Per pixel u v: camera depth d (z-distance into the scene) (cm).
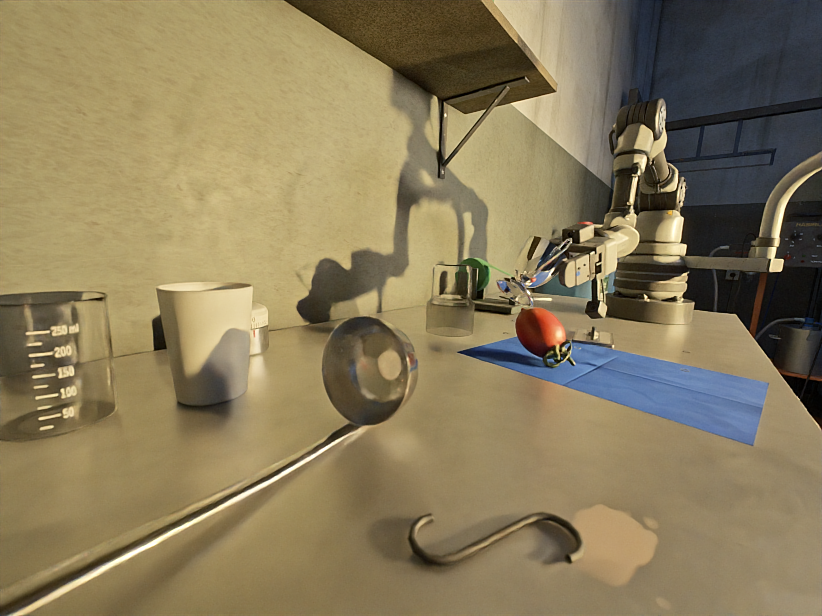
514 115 116.1
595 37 173.5
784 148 274.4
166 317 28.0
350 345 30.5
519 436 26.6
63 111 36.2
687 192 314.4
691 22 300.9
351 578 14.7
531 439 26.2
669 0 308.5
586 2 156.5
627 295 80.2
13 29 33.0
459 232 99.0
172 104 43.3
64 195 37.1
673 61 311.1
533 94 80.0
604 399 34.0
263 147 52.8
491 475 21.8
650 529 18.0
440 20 55.4
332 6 53.1
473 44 61.5
